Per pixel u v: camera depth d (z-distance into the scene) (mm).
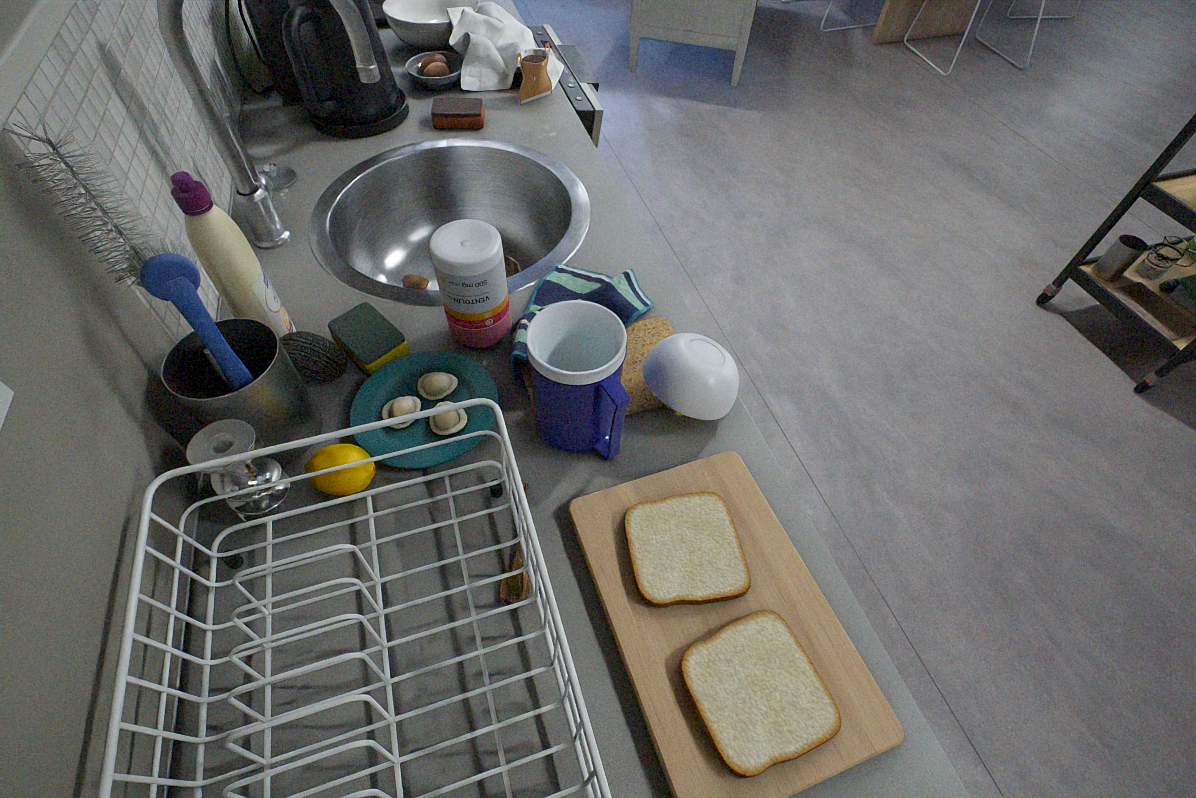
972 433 1791
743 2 2839
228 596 555
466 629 541
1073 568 1533
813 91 3138
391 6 1269
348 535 595
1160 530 1605
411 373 711
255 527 598
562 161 1026
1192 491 1683
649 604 540
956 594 1484
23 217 448
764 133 2858
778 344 2000
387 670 499
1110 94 3191
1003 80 3267
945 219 2459
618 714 501
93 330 503
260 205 819
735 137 2829
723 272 2222
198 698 470
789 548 579
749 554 575
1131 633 1435
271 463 594
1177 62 3461
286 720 407
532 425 682
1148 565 1543
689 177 2610
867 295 2161
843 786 473
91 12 631
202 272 764
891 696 514
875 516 1613
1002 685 1356
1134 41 3636
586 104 1209
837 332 2041
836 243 2345
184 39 663
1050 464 1728
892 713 492
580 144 1061
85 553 432
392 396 694
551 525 606
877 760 484
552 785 469
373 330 728
